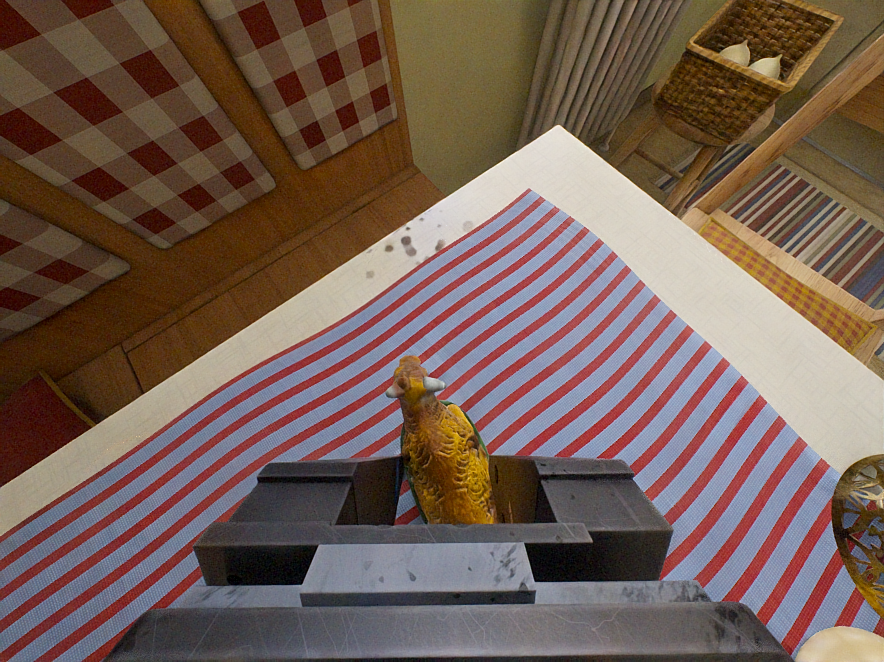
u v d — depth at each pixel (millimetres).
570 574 58
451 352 212
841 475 182
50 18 264
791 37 675
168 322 581
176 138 380
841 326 493
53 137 316
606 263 232
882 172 1151
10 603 169
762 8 674
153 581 172
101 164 354
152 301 549
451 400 201
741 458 186
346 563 52
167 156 388
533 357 210
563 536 56
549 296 224
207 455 193
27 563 175
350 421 198
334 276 234
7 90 277
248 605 50
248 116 427
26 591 171
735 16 706
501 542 55
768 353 209
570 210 250
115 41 295
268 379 208
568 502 68
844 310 515
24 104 289
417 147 720
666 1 716
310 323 222
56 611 168
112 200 386
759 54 724
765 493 180
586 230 242
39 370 509
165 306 573
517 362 209
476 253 237
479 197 256
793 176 1192
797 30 663
